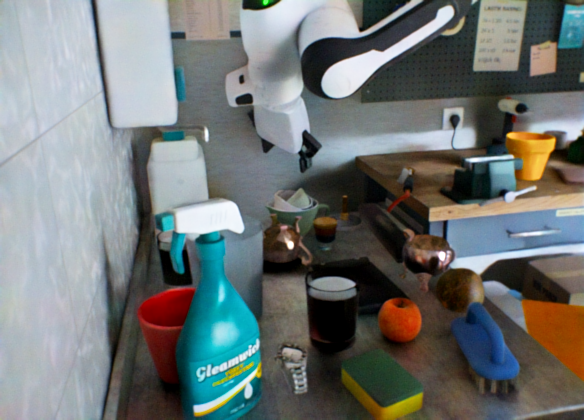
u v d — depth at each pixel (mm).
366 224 1231
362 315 846
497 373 647
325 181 2012
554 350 913
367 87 1905
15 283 345
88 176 615
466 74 1972
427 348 755
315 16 760
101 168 707
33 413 356
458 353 742
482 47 1951
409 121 2008
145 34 776
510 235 1478
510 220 1513
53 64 499
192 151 1029
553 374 692
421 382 683
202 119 1837
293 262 1045
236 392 610
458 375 695
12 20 389
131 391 679
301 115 904
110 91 792
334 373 705
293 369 656
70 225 507
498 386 672
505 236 1527
